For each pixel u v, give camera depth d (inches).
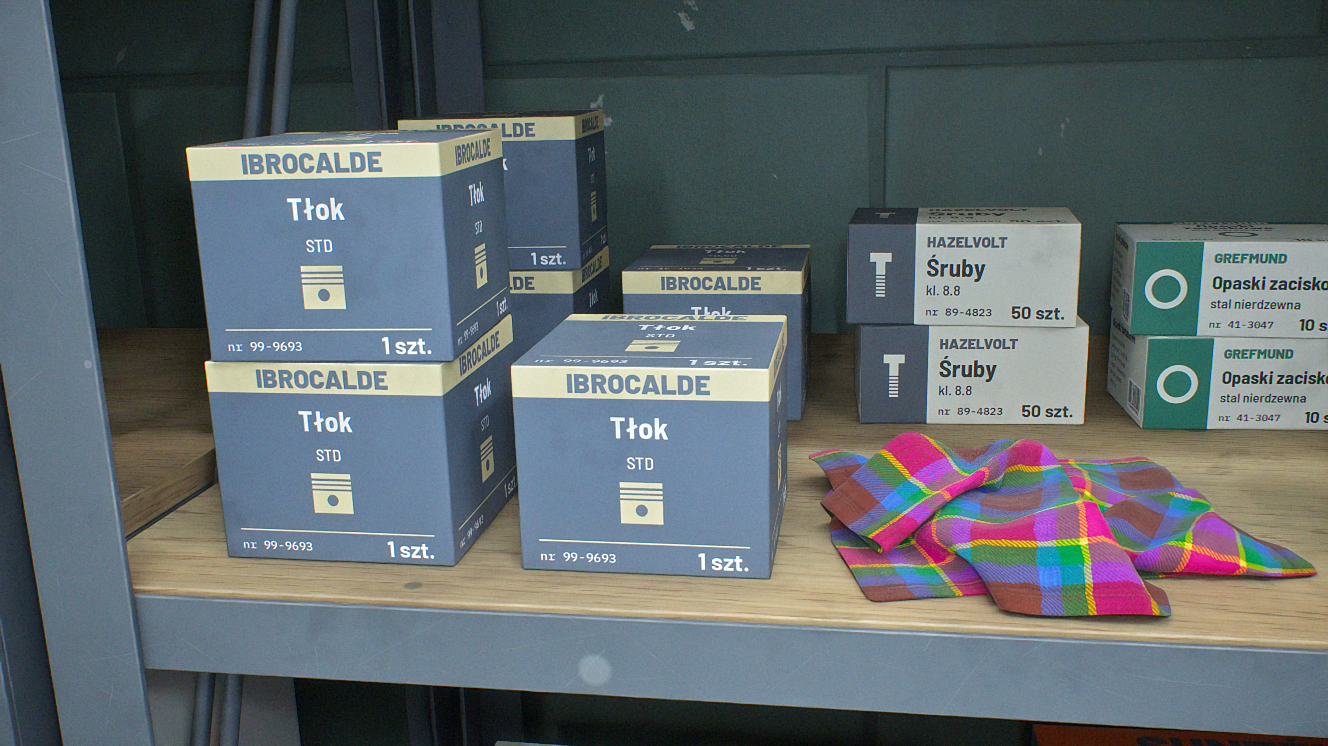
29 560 20.36
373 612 18.51
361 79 36.40
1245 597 17.78
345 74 37.52
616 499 18.93
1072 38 33.82
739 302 26.68
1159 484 21.88
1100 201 34.72
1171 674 16.68
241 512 20.09
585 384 18.55
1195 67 33.46
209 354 35.33
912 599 18.03
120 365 34.28
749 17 35.10
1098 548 17.45
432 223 18.43
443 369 19.01
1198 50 33.40
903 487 19.90
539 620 18.07
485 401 21.12
